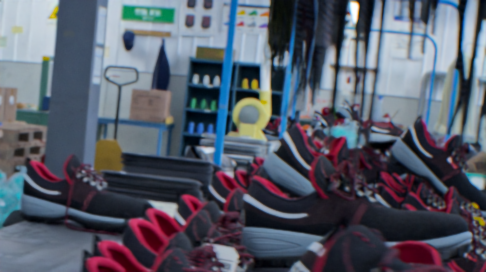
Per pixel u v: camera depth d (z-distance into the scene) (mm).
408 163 2360
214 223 1357
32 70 12714
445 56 11078
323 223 1211
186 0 11926
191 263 1038
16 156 8806
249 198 1263
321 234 1213
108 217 2003
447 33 11029
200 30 11932
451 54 11053
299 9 631
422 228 1146
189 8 11931
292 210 1226
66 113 8103
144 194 2644
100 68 8213
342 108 6313
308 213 1219
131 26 12221
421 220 1151
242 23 11754
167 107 11740
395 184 2743
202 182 2811
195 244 1231
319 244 802
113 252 1142
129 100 12366
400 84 11296
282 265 1244
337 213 1203
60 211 2040
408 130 2372
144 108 11683
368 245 501
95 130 8343
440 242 1133
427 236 1142
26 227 1985
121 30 12270
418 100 11167
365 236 506
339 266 492
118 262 1150
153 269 947
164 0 12034
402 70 11262
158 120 11656
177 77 12122
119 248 1137
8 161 8447
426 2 595
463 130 637
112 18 12282
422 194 2264
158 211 1438
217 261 1089
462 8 595
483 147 11087
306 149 1814
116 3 12234
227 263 1208
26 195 2065
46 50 12628
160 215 1441
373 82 617
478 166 4710
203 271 975
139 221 1312
